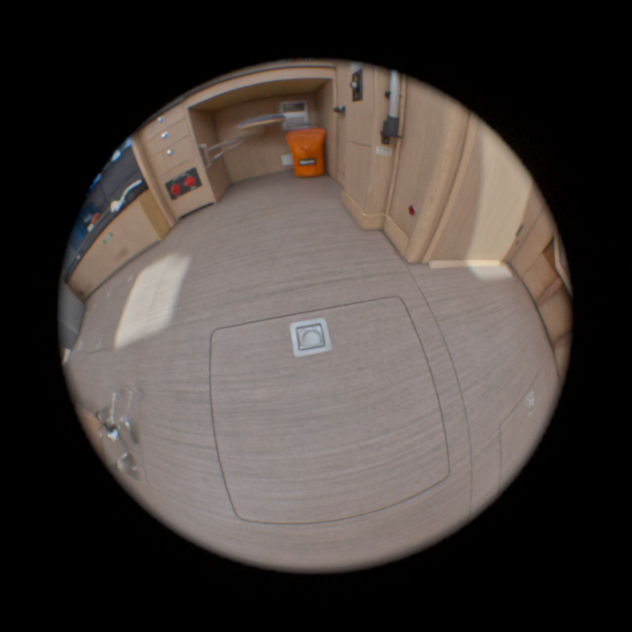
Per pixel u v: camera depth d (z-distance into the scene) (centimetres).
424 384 31.3
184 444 25.3
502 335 33.9
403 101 13.9
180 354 37.1
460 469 18.5
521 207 20.7
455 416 26.2
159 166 43.1
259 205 73.2
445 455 21.9
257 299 44.1
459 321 37.9
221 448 26.1
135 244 62.4
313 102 55.1
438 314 39.4
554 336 22.8
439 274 46.3
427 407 28.7
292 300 43.3
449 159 17.6
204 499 17.8
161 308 45.3
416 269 47.3
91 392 25.1
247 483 22.2
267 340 38.5
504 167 12.1
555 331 22.2
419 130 18.5
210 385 33.6
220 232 63.5
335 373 34.3
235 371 35.1
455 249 43.5
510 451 14.4
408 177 32.8
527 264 38.5
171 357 36.6
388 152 31.0
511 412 21.2
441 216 32.4
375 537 12.7
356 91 18.1
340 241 54.0
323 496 21.0
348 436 27.8
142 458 19.5
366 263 48.6
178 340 39.1
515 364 28.1
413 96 10.6
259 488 21.8
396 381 32.4
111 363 34.3
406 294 42.8
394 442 26.0
